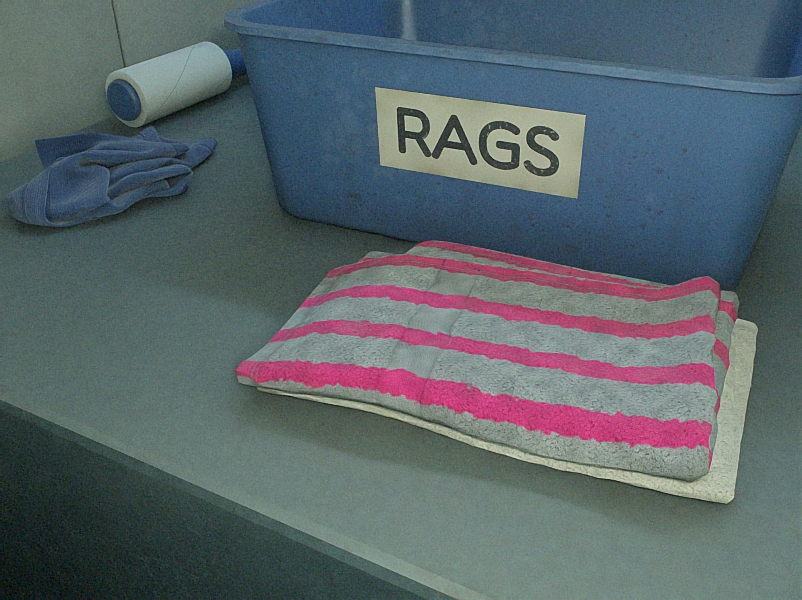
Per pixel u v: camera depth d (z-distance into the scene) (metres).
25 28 0.607
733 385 0.342
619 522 0.287
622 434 0.292
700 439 0.284
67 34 0.642
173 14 0.738
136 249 0.463
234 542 0.310
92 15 0.658
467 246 0.426
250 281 0.432
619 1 0.545
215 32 0.793
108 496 0.342
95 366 0.368
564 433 0.298
